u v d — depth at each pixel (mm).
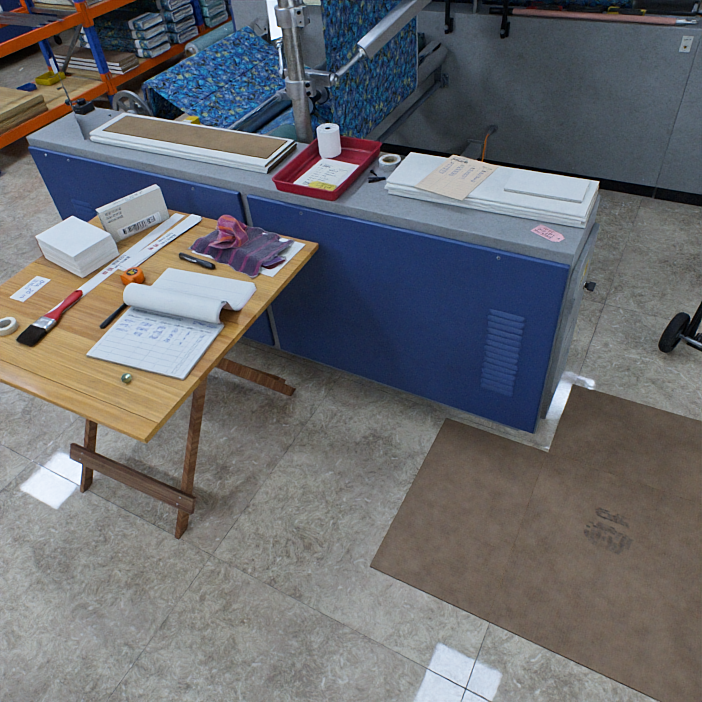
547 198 1550
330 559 1760
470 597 1643
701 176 2791
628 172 2938
